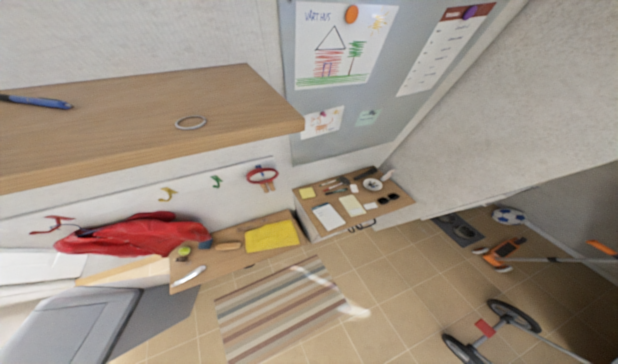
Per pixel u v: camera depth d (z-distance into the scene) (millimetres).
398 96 507
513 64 435
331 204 852
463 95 552
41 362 559
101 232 532
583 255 1375
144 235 682
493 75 474
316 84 373
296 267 1371
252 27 257
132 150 143
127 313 742
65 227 546
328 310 1192
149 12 211
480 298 1241
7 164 132
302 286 1290
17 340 545
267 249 1066
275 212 1237
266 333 1119
